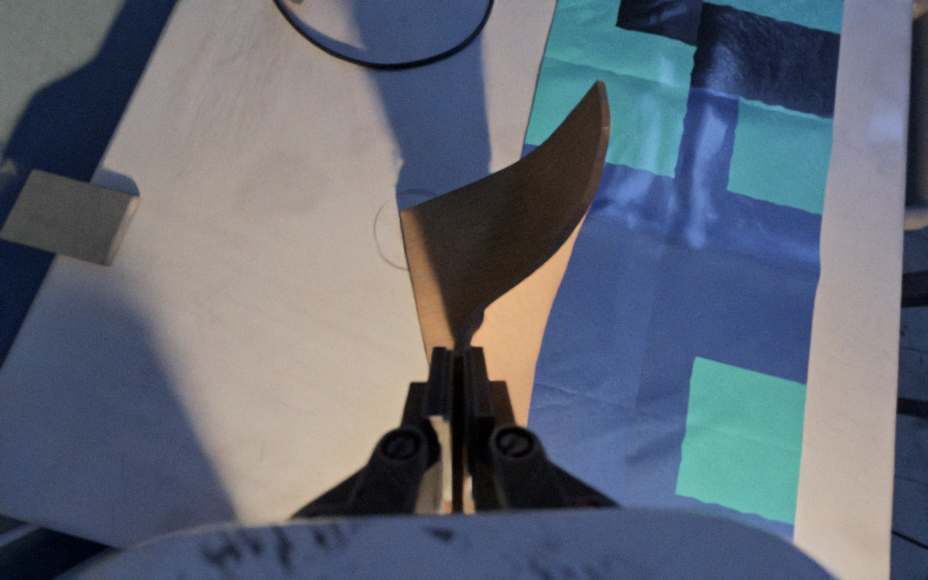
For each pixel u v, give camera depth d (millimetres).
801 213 236
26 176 276
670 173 240
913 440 1033
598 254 228
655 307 224
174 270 225
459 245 204
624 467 207
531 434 80
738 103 249
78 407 210
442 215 211
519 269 186
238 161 238
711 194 236
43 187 227
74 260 225
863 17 265
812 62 257
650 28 258
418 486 69
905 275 305
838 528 204
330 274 226
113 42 310
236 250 228
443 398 91
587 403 211
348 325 220
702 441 209
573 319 222
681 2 262
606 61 254
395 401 213
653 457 207
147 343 217
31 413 209
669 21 259
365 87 249
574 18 260
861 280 230
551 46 255
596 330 220
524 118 247
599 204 232
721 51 255
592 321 221
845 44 261
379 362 217
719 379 217
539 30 259
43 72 271
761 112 249
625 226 227
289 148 240
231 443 208
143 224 230
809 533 203
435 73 252
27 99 266
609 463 207
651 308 224
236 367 215
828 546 202
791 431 212
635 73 252
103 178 235
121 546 199
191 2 259
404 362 217
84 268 224
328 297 223
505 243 191
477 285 198
